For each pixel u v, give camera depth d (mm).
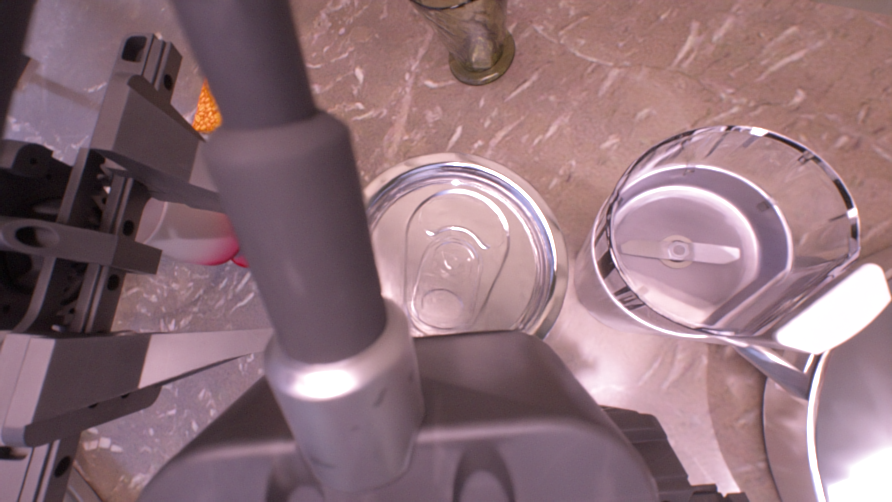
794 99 295
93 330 126
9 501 113
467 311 95
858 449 207
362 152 400
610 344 303
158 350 118
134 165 122
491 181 103
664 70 327
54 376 100
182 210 299
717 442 273
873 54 286
